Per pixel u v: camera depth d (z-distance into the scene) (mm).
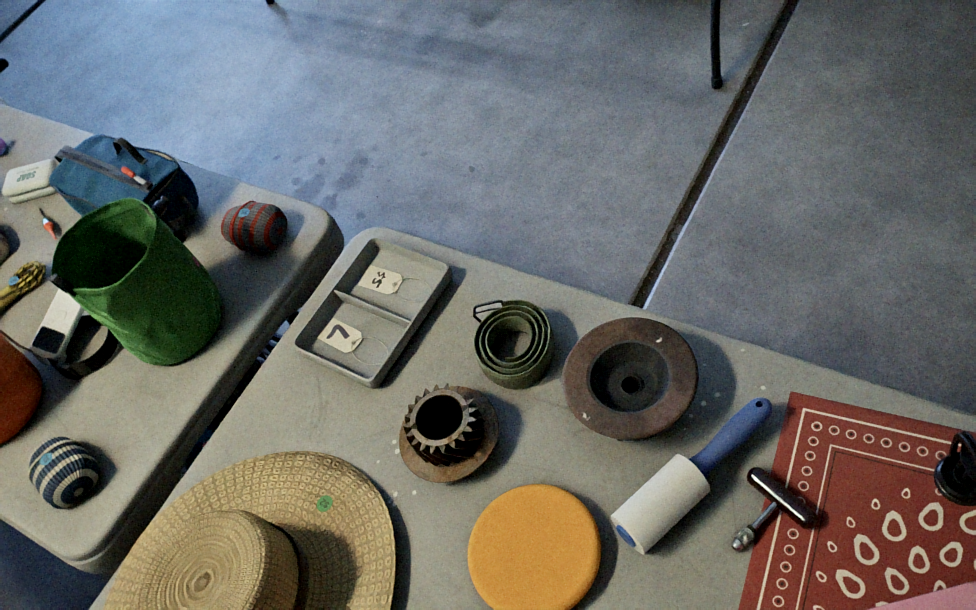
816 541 887
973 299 1806
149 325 1136
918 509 882
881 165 2049
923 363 1754
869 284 1881
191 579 909
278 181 2506
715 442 934
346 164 2480
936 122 2082
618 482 972
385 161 2449
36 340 1243
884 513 887
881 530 879
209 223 1364
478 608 929
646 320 1019
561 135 2347
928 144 2051
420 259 1202
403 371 1122
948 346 1762
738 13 2453
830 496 909
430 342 1138
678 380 969
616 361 1023
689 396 953
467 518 989
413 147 2455
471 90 2533
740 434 932
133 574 1029
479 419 1017
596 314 1103
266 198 1366
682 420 995
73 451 1115
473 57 2614
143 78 2955
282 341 1197
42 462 1103
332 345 1166
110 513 1105
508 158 2344
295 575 938
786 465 938
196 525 933
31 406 1212
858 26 2317
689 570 901
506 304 1101
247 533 911
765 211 2052
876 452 924
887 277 1881
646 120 2305
